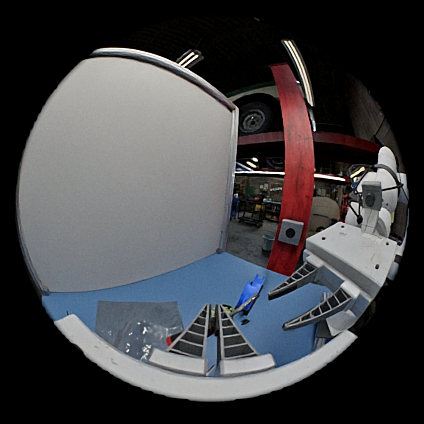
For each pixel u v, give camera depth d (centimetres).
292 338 13.5
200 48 97.9
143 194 35.0
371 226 5.4
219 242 70.7
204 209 56.9
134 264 34.6
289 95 46.9
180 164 43.2
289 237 53.2
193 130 44.0
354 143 41.6
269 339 15.9
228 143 62.1
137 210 34.2
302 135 49.2
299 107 45.3
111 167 25.7
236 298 34.7
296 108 46.9
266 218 517.5
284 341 13.6
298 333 14.5
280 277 45.4
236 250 217.7
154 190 37.6
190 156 45.8
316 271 8.5
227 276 47.9
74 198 18.3
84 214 21.2
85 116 13.8
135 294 28.8
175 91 32.4
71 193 17.3
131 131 27.1
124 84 17.8
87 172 20.3
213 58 138.3
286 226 55.0
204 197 55.6
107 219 27.0
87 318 9.4
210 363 10.1
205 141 49.9
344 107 113.3
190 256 54.8
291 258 57.5
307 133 46.8
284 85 46.2
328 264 8.1
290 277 9.5
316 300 25.3
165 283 38.7
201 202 54.7
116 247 29.6
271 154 146.6
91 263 22.5
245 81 218.6
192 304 30.7
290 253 58.2
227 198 67.0
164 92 29.6
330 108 169.9
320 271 8.5
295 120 49.9
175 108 35.3
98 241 24.9
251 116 135.7
